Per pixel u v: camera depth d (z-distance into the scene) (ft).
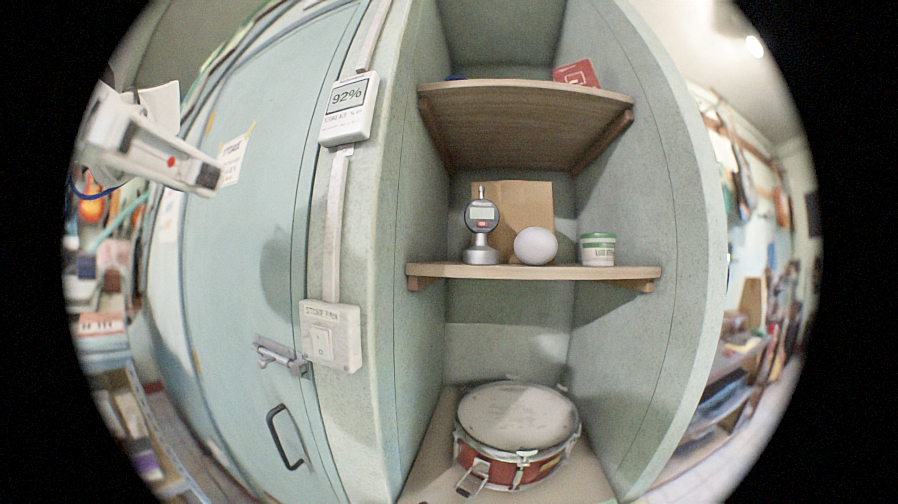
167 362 1.452
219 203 0.968
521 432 1.042
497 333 2.218
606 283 1.371
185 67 2.087
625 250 1.204
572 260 2.114
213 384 0.976
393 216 0.933
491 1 1.383
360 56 0.774
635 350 0.948
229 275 0.901
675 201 0.703
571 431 0.924
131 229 2.338
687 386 0.454
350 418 0.723
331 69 0.836
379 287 0.812
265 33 1.180
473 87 1.073
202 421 1.156
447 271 1.031
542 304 2.149
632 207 1.109
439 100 1.211
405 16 0.815
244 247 0.875
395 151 0.915
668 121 0.636
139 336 1.634
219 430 1.008
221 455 0.995
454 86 1.081
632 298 1.081
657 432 0.505
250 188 0.893
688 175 0.584
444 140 1.736
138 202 1.896
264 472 0.868
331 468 0.722
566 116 1.212
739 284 2.153
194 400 1.164
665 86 0.563
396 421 0.908
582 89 0.941
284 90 0.911
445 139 1.718
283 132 0.868
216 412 0.998
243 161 0.932
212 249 0.962
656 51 0.529
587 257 1.171
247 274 0.861
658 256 0.856
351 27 0.853
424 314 1.465
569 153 1.727
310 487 0.761
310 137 0.814
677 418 0.436
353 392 0.724
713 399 1.100
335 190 0.734
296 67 0.916
